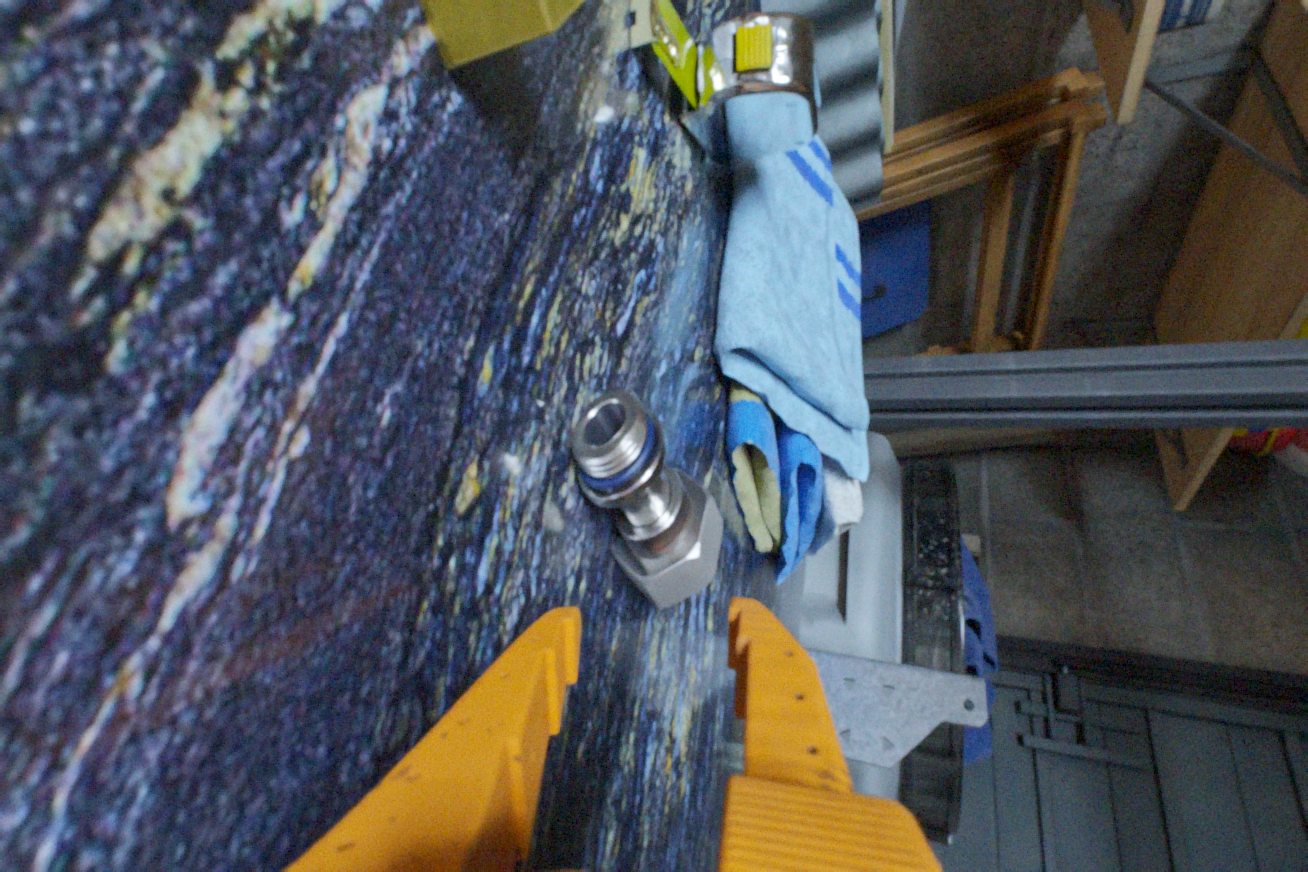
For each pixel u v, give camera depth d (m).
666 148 0.209
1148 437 1.579
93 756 0.062
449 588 0.111
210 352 0.073
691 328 0.234
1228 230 0.999
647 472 0.141
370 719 0.095
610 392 0.149
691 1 0.233
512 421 0.128
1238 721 1.268
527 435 0.134
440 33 0.105
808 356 0.268
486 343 0.120
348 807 0.091
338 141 0.089
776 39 0.196
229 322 0.075
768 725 0.079
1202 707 1.300
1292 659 1.280
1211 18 0.736
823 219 0.324
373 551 0.095
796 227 0.301
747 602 0.112
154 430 0.067
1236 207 0.975
